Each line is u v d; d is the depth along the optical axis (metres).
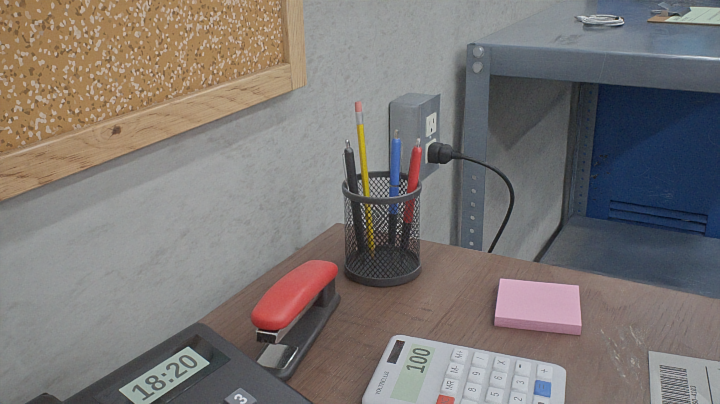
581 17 1.383
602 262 1.884
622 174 2.104
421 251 0.823
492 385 0.565
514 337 0.655
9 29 0.486
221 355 0.524
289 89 0.770
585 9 1.540
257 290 0.747
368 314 0.697
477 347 0.641
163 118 0.613
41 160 0.514
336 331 0.671
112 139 0.568
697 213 2.055
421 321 0.684
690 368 0.604
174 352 0.517
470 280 0.756
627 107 2.035
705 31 1.244
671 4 1.576
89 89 0.551
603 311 0.694
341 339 0.658
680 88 1.070
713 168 1.981
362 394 0.583
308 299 0.630
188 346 0.525
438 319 0.686
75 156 0.539
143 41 0.591
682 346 0.637
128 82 0.584
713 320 0.675
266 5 0.725
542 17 1.448
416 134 1.025
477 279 0.758
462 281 0.755
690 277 1.800
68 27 0.526
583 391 0.581
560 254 1.932
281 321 0.587
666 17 1.384
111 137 0.567
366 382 0.598
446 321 0.683
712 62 1.038
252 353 0.640
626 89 2.020
